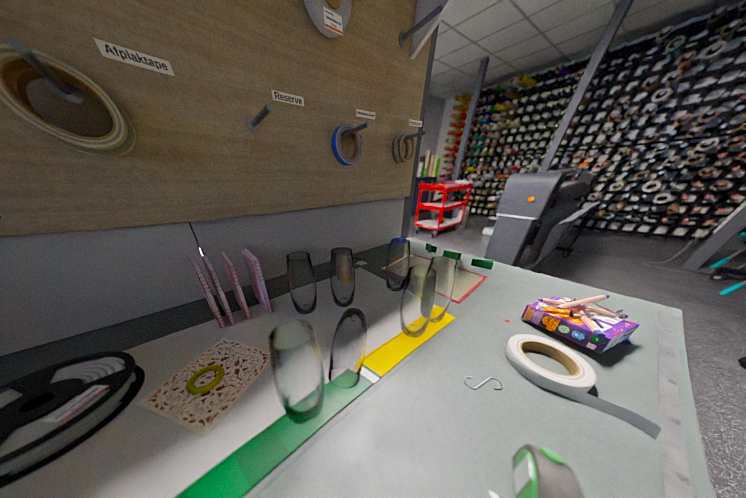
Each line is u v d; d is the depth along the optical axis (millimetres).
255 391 359
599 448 302
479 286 674
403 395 353
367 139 734
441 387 367
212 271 435
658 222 3777
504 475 271
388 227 1019
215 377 382
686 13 3109
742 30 3084
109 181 422
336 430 308
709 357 1586
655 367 420
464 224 4599
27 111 318
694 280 2529
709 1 2952
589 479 274
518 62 3811
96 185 415
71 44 361
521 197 1857
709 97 3304
